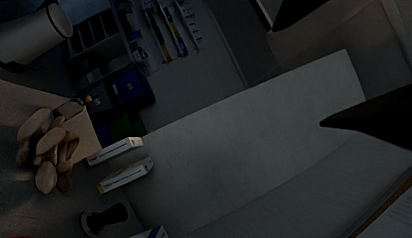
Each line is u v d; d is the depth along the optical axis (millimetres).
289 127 715
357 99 769
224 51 2801
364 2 682
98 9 1986
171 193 651
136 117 2483
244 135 690
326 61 751
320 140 732
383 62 742
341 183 501
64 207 270
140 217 633
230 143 683
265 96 706
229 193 677
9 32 922
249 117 695
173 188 652
